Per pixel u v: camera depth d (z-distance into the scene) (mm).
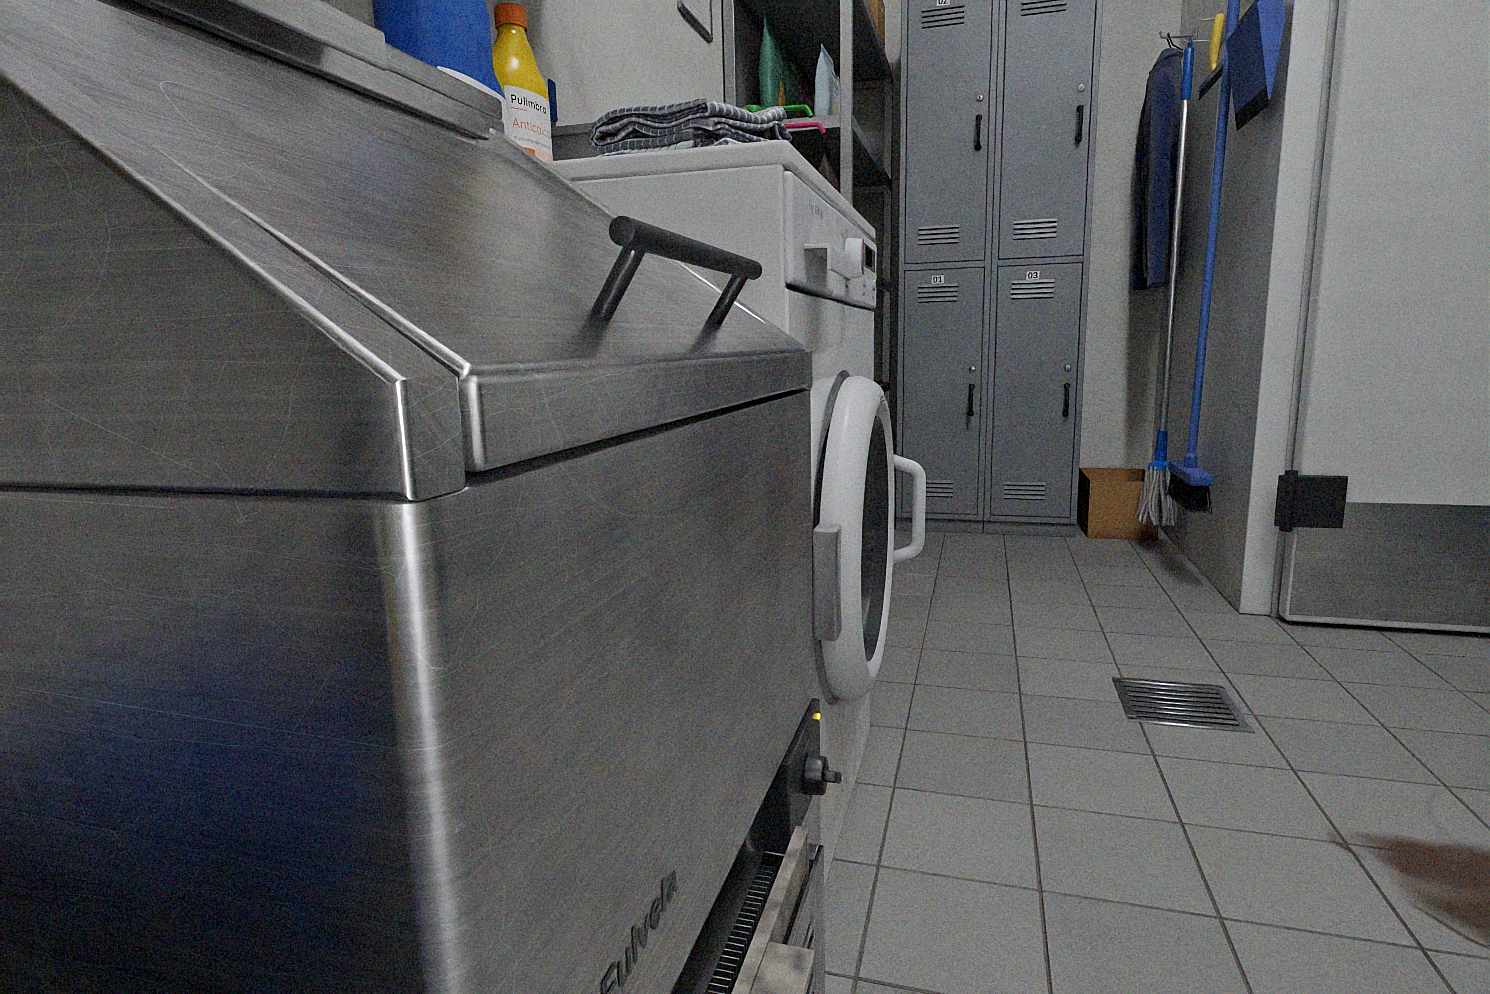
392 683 212
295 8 458
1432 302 1726
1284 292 1860
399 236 295
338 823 226
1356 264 1751
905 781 1280
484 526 230
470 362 224
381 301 228
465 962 230
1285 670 1667
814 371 847
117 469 225
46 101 213
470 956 231
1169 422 2812
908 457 2911
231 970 249
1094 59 2534
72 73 256
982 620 2005
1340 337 1782
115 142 216
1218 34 2175
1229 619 1972
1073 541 2761
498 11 1021
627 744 330
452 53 833
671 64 1897
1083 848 1102
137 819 249
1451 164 1675
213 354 209
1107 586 2255
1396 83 1676
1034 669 1701
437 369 212
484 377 226
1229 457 2123
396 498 202
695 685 409
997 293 2733
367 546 206
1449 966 883
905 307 2822
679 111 805
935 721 1479
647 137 842
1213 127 2368
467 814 227
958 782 1273
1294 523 1861
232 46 464
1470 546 1784
